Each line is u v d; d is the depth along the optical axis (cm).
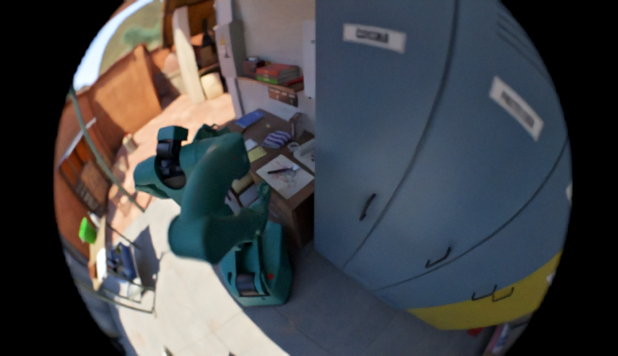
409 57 21.2
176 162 41.4
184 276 118.7
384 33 20.9
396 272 66.0
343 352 83.8
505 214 18.8
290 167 105.8
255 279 88.2
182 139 41.0
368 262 80.4
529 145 9.9
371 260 76.7
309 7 59.7
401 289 72.1
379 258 69.8
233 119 297.5
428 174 32.6
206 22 358.1
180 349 61.4
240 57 120.1
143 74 256.5
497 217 20.9
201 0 184.2
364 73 29.9
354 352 82.8
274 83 94.1
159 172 41.7
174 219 22.5
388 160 39.3
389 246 59.0
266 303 102.3
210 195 26.5
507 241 19.0
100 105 156.0
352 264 98.3
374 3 17.0
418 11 13.4
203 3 212.8
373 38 23.0
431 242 41.5
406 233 48.2
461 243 32.4
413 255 51.0
